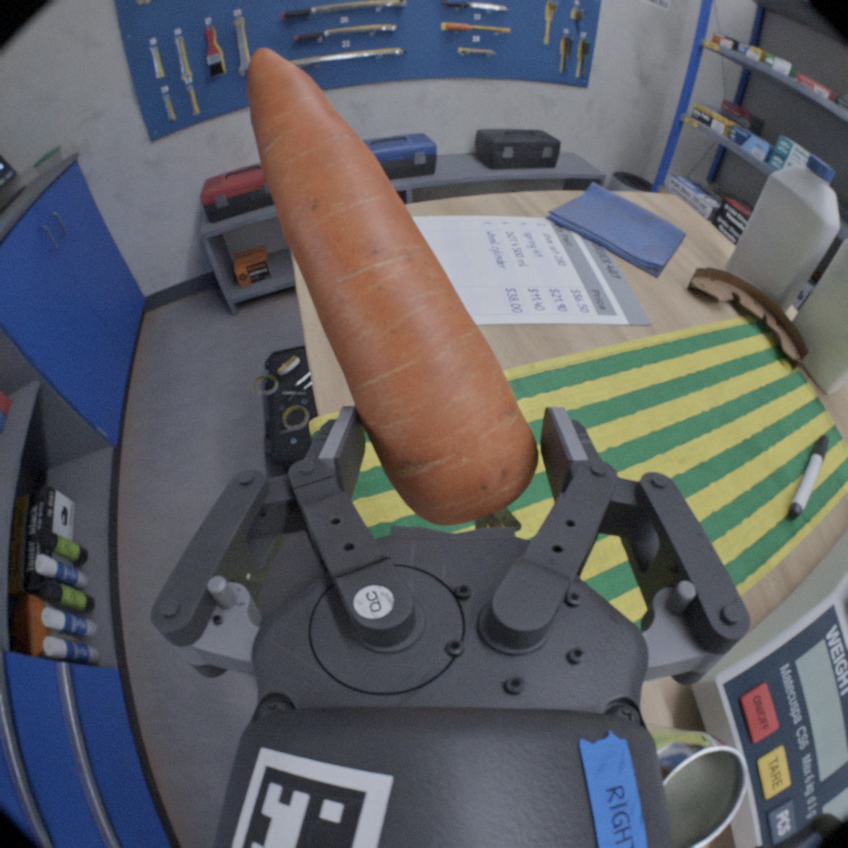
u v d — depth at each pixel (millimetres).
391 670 66
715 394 335
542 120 1542
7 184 795
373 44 1059
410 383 129
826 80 541
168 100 953
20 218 663
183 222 1447
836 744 100
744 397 333
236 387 1463
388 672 65
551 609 67
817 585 185
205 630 77
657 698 203
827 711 118
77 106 757
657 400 329
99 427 1117
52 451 1076
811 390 343
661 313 394
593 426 314
